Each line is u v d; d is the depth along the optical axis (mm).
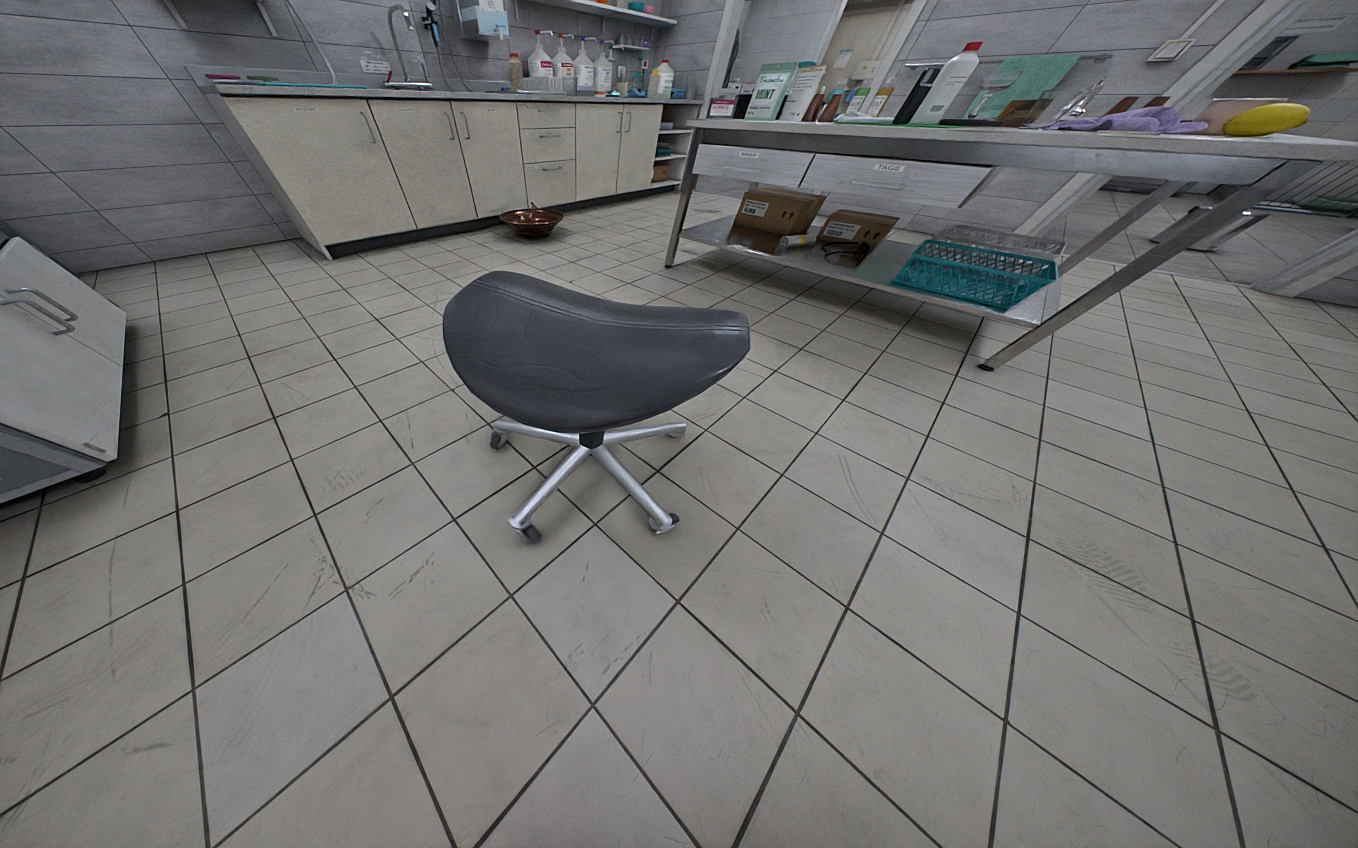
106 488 766
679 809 426
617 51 2754
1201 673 536
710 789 439
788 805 430
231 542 676
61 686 508
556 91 2123
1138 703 508
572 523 715
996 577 642
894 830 416
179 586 614
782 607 600
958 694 513
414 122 1721
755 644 558
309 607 591
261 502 744
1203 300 1610
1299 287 1625
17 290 828
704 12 2583
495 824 415
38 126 1396
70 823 412
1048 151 835
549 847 403
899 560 665
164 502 741
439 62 2047
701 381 376
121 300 1477
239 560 650
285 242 2105
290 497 754
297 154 1521
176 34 1466
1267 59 3056
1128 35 1576
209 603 594
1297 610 606
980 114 1929
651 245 2145
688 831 413
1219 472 837
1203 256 2108
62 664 528
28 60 1303
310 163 1566
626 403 389
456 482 789
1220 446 903
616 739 472
